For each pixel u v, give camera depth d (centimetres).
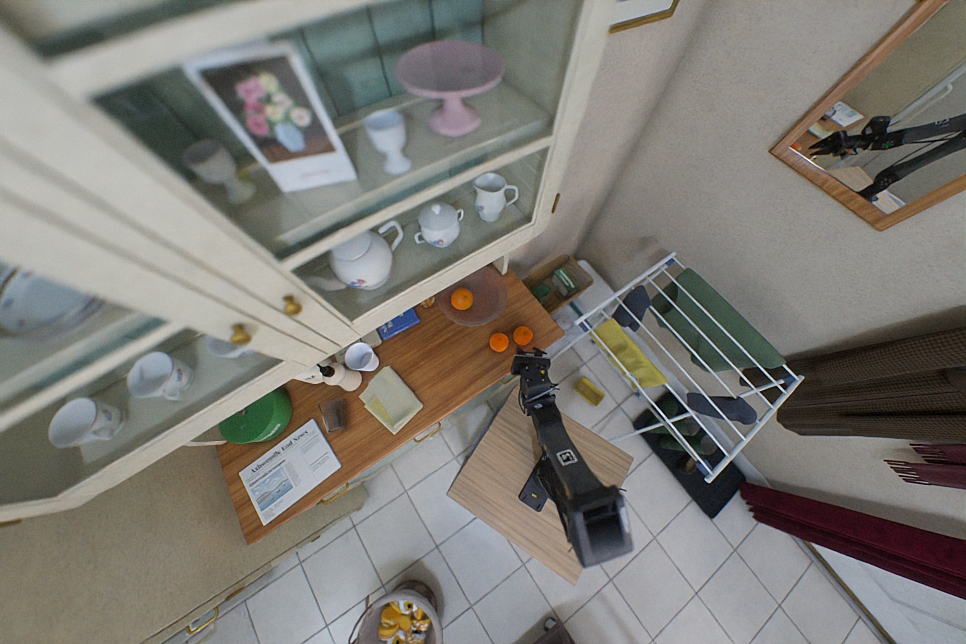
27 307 26.2
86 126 14.2
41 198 15.2
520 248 125.9
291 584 132.0
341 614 127.8
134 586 46.2
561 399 168.7
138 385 43.9
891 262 64.1
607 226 144.7
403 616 122.5
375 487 150.0
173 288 24.7
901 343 64.2
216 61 21.3
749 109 72.0
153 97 27.8
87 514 46.1
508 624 127.2
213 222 22.5
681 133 90.2
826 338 85.5
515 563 137.1
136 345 27.1
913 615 104.2
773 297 93.6
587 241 165.1
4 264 30.3
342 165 33.2
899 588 105.2
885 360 67.8
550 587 133.0
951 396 61.9
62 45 21.9
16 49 11.2
